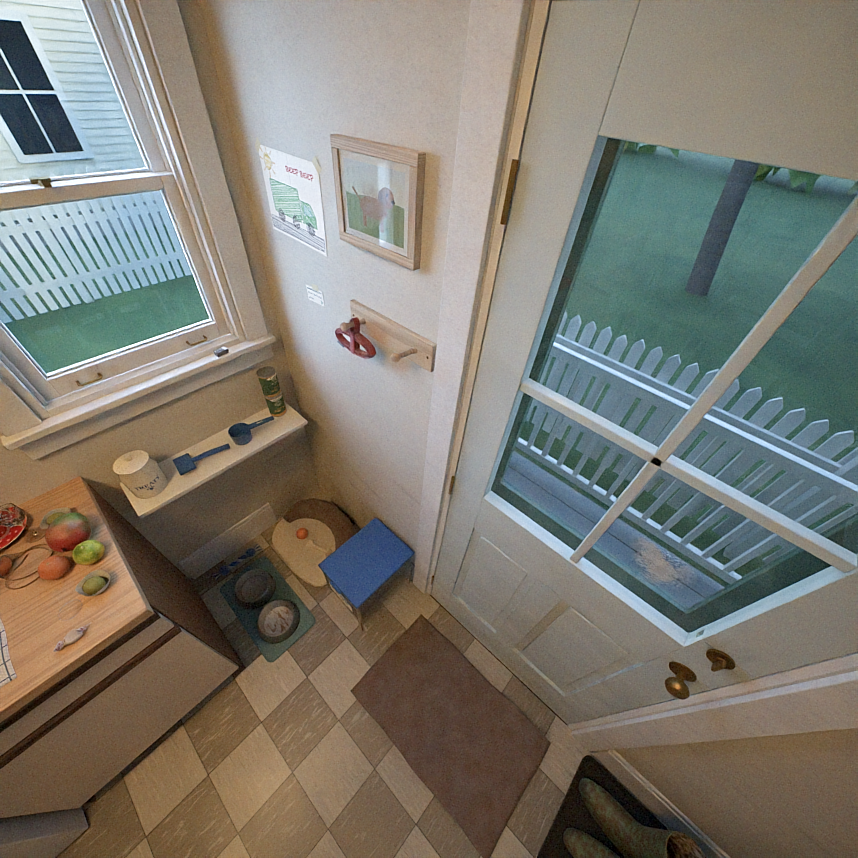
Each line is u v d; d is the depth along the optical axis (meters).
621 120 0.430
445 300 0.753
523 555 1.075
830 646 0.576
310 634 1.699
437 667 1.632
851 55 0.301
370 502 1.760
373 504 1.745
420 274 0.787
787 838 0.891
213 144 0.968
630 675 1.008
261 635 1.652
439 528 1.378
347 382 1.285
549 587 1.066
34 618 0.873
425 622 1.762
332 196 0.850
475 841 1.250
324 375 1.387
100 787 1.200
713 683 0.801
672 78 0.382
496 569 1.250
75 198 0.872
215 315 1.283
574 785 1.373
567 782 1.382
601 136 0.453
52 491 1.128
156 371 1.192
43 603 0.899
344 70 0.653
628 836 1.190
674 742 0.993
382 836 1.251
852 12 0.290
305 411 1.741
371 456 1.470
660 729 1.009
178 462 1.338
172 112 0.882
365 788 1.337
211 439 1.471
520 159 0.531
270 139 0.897
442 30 0.510
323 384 1.436
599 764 1.403
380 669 1.609
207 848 1.202
